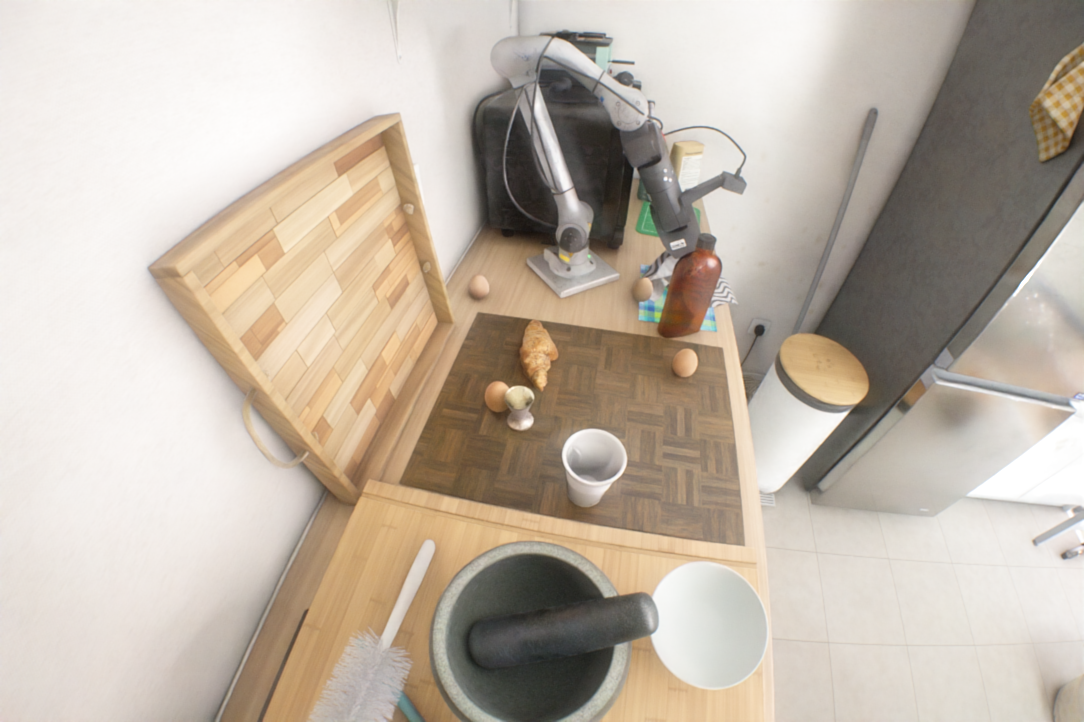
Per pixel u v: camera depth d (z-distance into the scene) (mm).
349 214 501
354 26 432
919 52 834
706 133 1186
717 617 376
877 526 1402
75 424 224
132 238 249
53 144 177
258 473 429
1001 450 997
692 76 1073
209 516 360
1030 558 1224
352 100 472
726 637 360
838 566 1310
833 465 1331
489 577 367
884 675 1040
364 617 410
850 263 1369
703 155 1240
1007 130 654
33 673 180
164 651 300
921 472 1157
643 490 573
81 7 162
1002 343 752
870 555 1326
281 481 471
